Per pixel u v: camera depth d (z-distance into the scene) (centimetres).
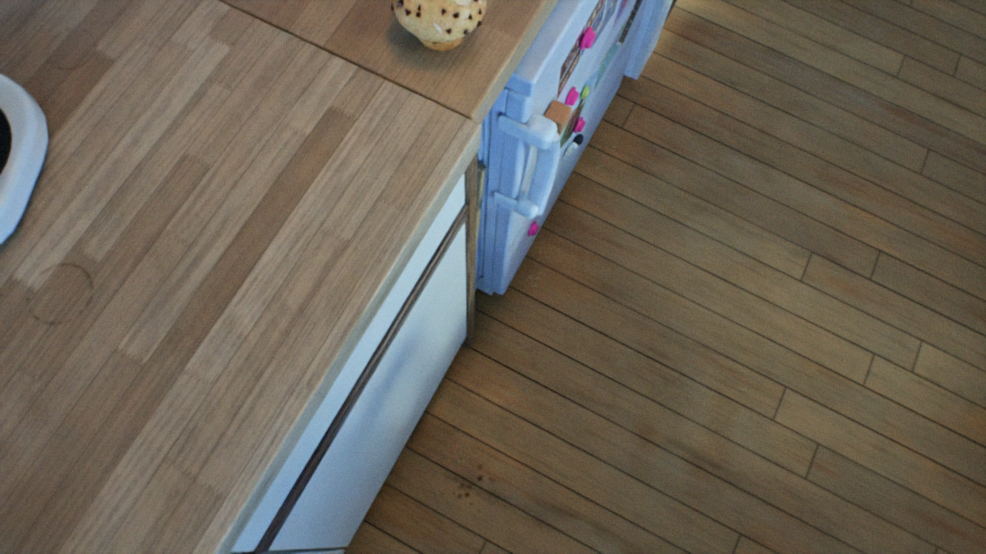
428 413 152.0
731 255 167.0
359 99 71.2
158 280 64.0
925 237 170.7
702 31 188.5
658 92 181.4
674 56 185.4
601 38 111.0
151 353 61.8
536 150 104.3
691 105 180.5
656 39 179.8
